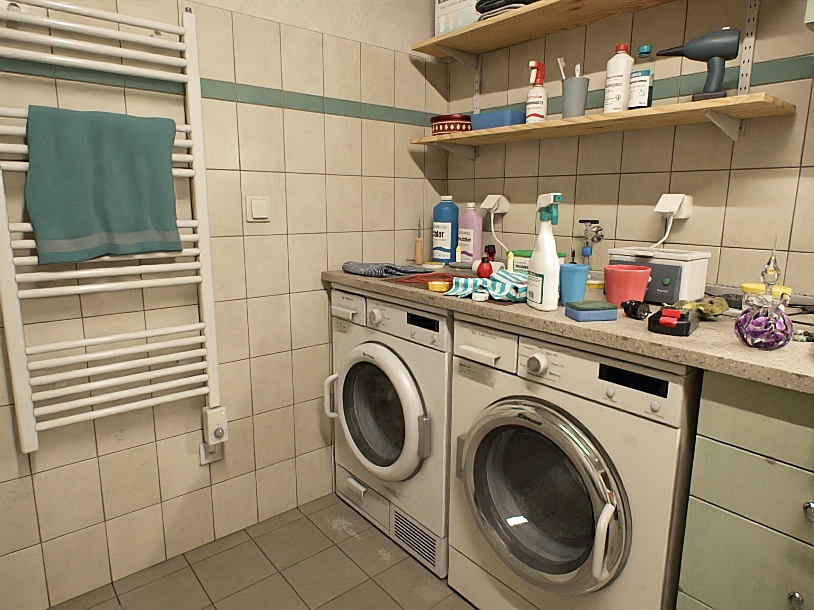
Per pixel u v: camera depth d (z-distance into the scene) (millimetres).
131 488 1542
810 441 803
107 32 1268
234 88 1564
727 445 897
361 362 1685
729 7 1320
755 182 1320
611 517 1035
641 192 1546
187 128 1417
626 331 1023
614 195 1612
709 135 1389
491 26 1630
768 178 1298
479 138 1774
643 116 1291
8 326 1229
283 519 1860
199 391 1547
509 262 1692
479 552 1406
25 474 1365
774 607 868
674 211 1390
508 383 1258
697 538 954
